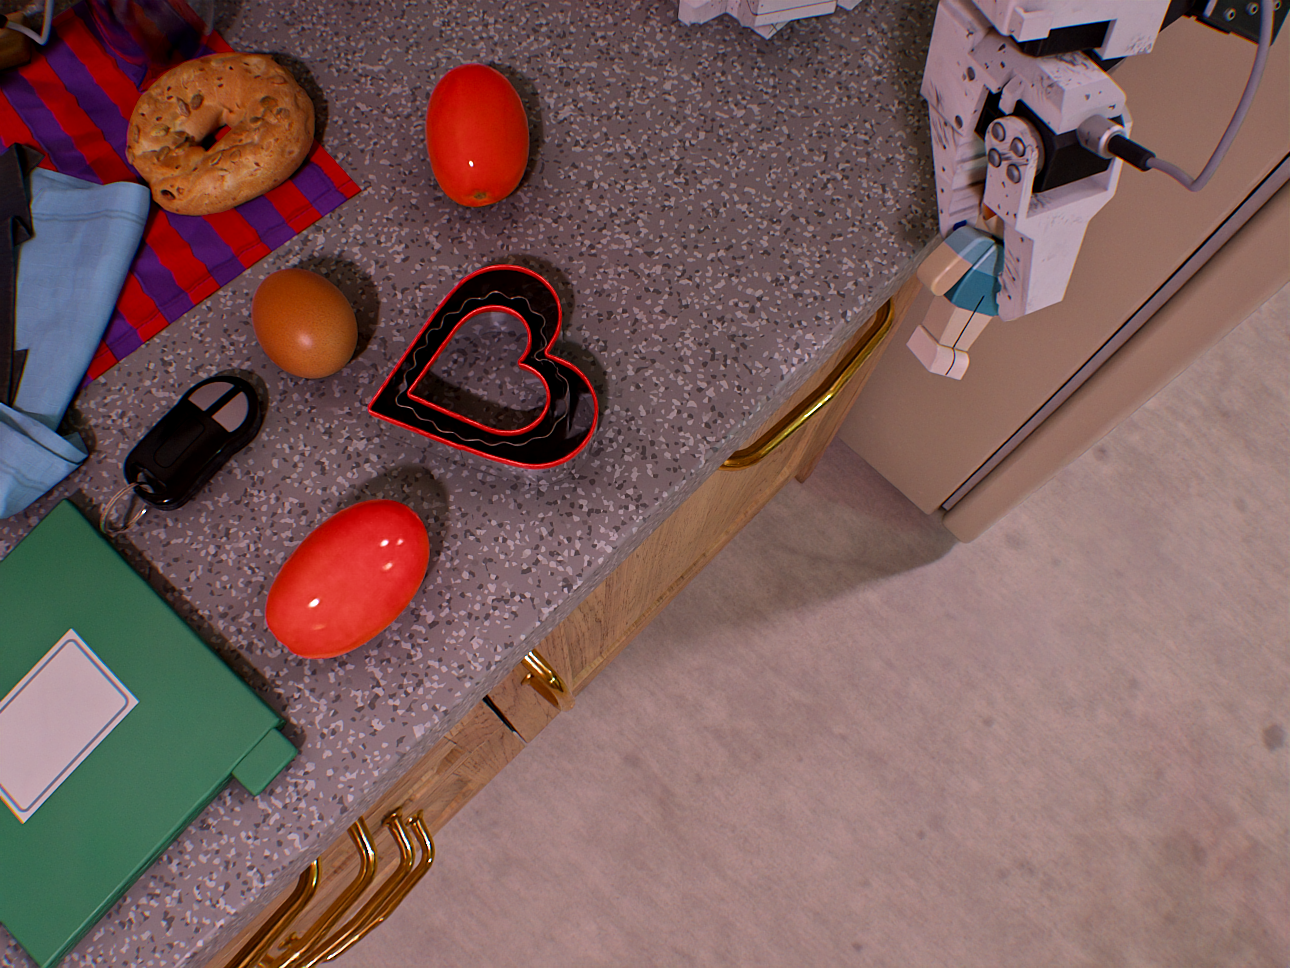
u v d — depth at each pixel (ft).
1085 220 1.118
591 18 1.765
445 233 1.618
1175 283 2.529
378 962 3.968
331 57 1.728
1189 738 4.318
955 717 4.337
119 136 1.667
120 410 1.511
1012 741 4.307
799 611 4.472
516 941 4.012
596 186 1.651
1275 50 1.820
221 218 1.617
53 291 1.544
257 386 1.528
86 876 1.263
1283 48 1.803
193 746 1.324
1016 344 3.164
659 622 4.444
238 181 1.550
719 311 1.584
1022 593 4.517
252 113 1.584
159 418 1.509
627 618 3.337
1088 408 3.114
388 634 1.416
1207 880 4.119
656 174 1.661
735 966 3.999
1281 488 4.708
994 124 1.036
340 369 1.478
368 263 1.598
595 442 1.505
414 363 1.511
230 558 1.444
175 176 1.550
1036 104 1.005
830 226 1.639
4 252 1.548
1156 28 0.975
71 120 1.678
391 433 1.488
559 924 4.038
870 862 4.139
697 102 1.710
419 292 1.583
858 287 1.604
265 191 1.594
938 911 4.078
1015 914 4.075
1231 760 4.287
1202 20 1.047
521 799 4.194
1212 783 4.254
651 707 4.328
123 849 1.277
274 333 1.420
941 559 4.559
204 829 1.324
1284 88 1.864
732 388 1.544
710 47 1.750
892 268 1.617
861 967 4.003
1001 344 3.223
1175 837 4.179
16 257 1.569
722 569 4.524
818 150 1.685
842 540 4.577
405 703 1.387
